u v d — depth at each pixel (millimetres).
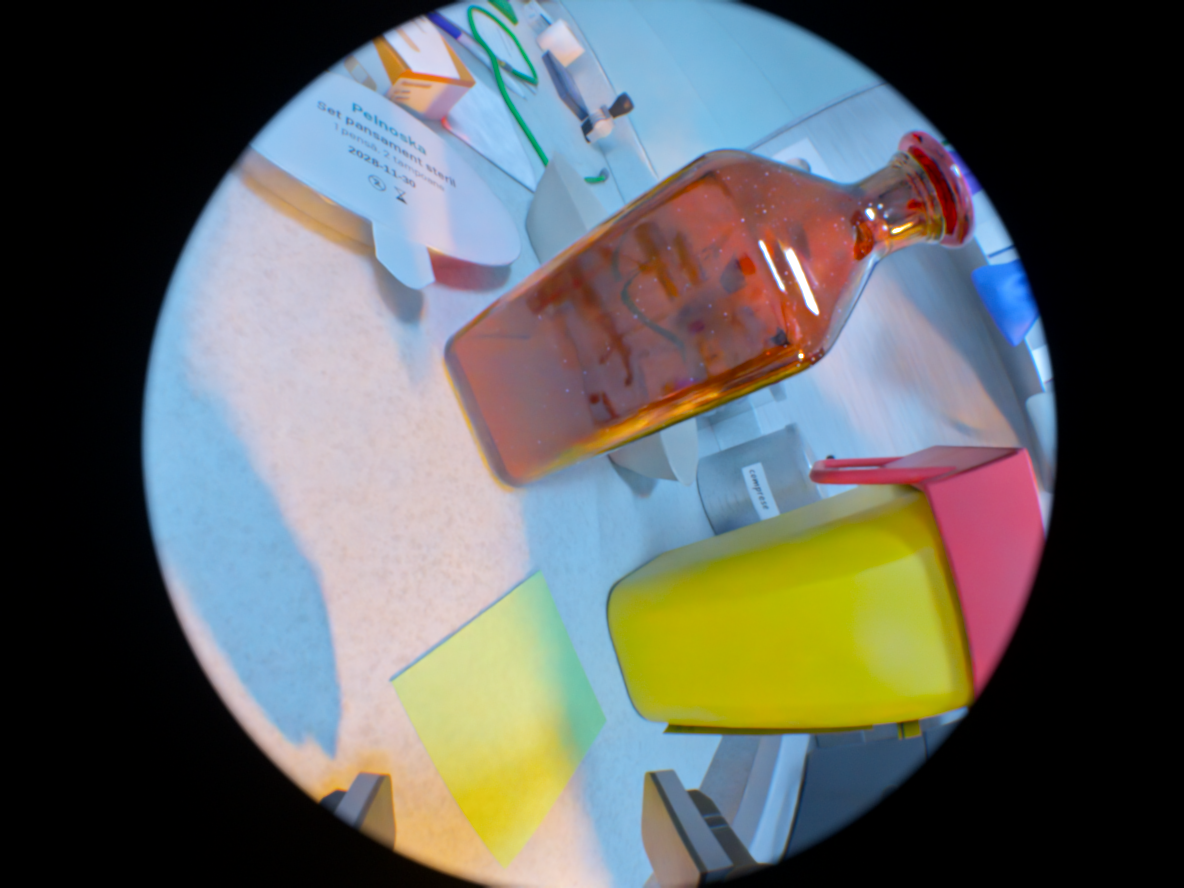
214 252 100
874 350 445
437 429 154
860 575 133
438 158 180
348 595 105
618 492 256
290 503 101
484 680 130
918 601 122
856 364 456
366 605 108
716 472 385
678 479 227
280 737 77
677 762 202
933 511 117
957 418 400
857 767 336
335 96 132
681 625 171
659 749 194
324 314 128
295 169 110
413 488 136
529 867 111
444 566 135
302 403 113
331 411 120
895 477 130
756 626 153
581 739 154
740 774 333
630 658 186
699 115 549
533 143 354
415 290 169
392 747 98
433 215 162
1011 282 297
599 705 170
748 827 259
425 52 176
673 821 71
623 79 615
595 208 305
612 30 626
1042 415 289
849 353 460
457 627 130
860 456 454
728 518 372
